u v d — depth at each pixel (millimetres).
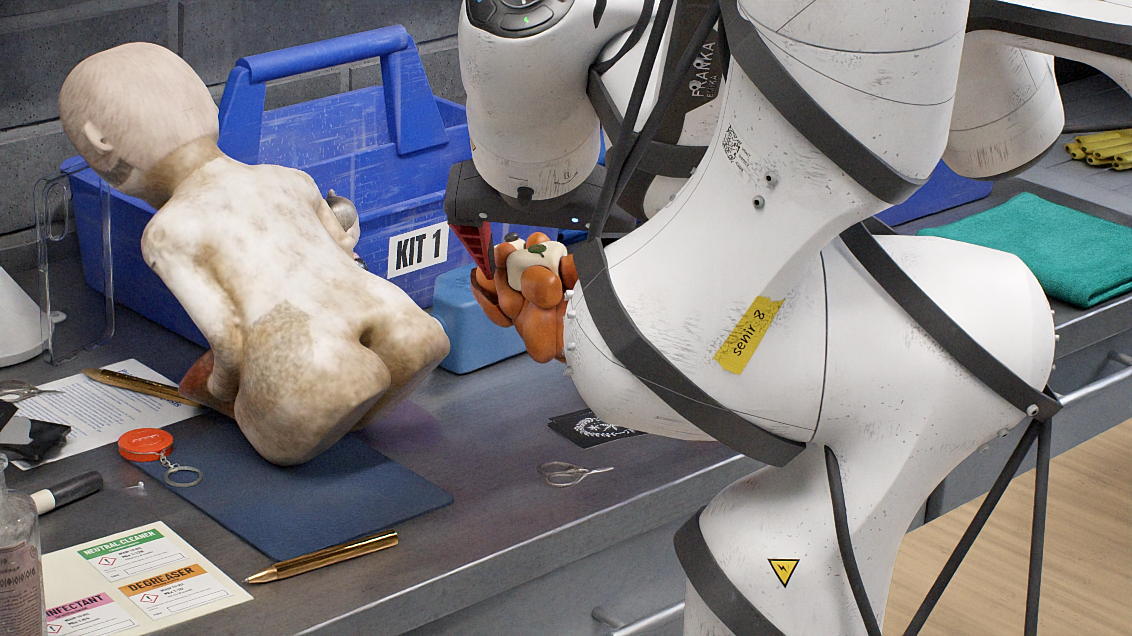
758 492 1213
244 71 1947
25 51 2007
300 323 1660
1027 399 1151
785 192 1076
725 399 1134
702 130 1332
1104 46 1436
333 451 1753
